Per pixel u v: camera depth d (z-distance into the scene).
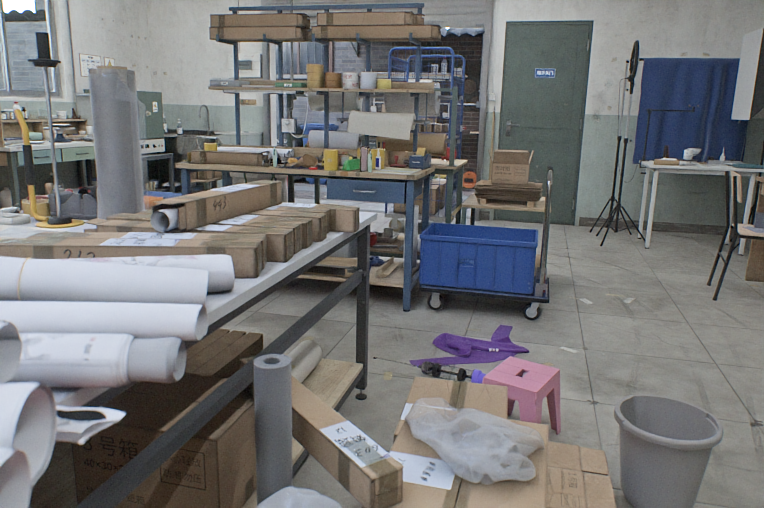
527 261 3.391
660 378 2.740
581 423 2.325
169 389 1.622
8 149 4.669
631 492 1.784
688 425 1.854
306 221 1.728
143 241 1.424
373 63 9.306
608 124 6.149
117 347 0.836
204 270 1.193
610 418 2.368
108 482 0.999
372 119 3.762
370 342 3.083
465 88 9.049
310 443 1.326
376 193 3.456
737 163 5.404
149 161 7.417
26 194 5.674
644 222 6.251
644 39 5.908
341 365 2.408
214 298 1.261
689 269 4.708
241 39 3.857
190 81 7.205
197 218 1.590
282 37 3.769
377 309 3.593
